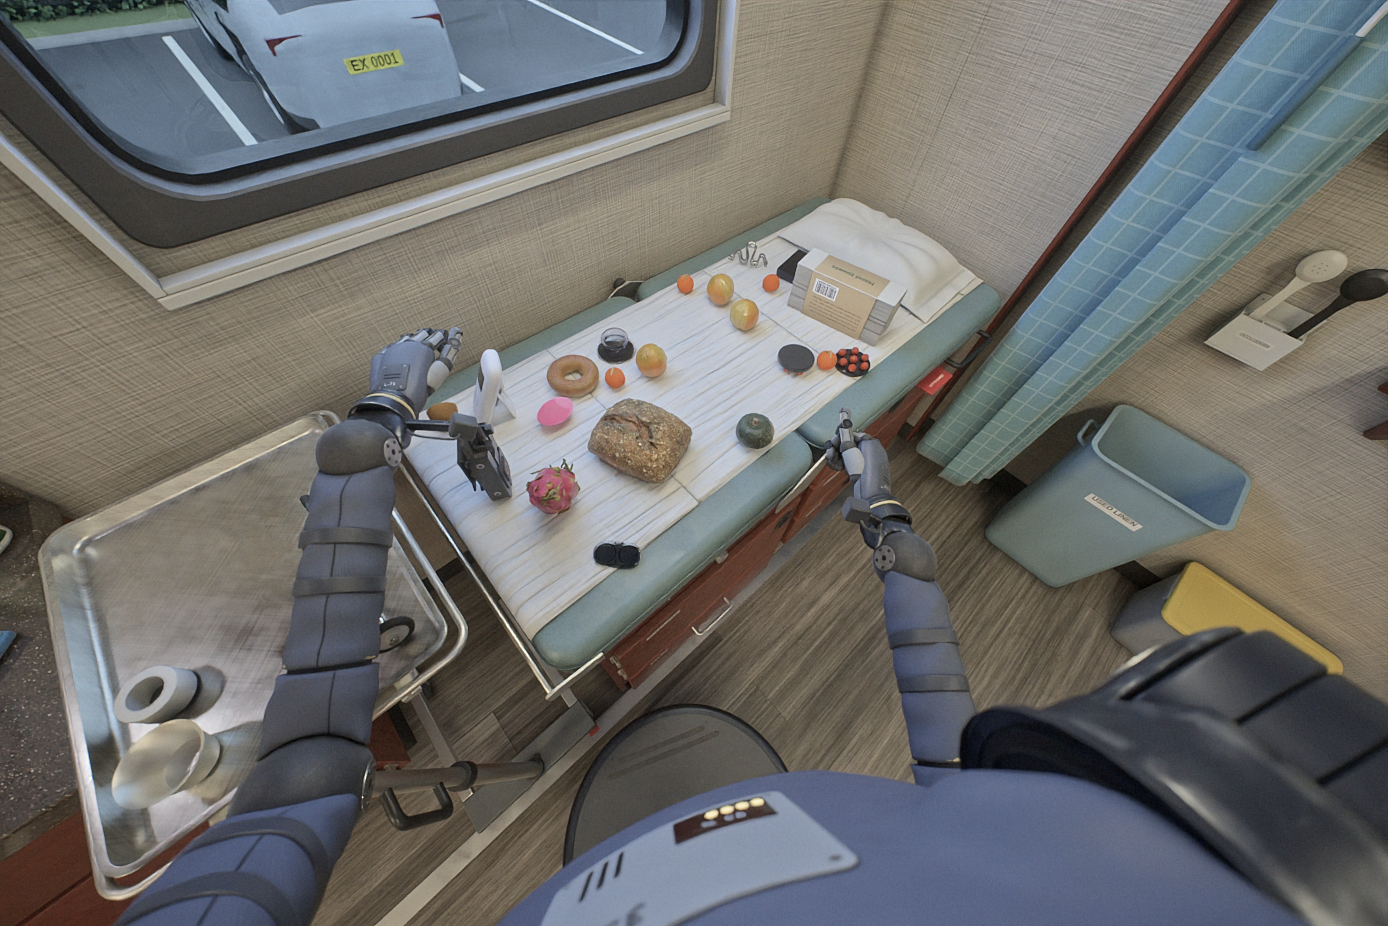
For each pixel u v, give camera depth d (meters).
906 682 0.482
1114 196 1.117
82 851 0.558
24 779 0.481
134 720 0.453
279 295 0.704
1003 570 1.615
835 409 0.925
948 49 1.123
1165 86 0.907
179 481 0.608
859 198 1.494
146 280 0.569
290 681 0.383
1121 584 1.609
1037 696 1.395
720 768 1.034
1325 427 1.065
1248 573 1.339
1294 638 1.296
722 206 1.237
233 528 0.594
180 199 0.567
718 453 0.847
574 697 1.222
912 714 0.470
